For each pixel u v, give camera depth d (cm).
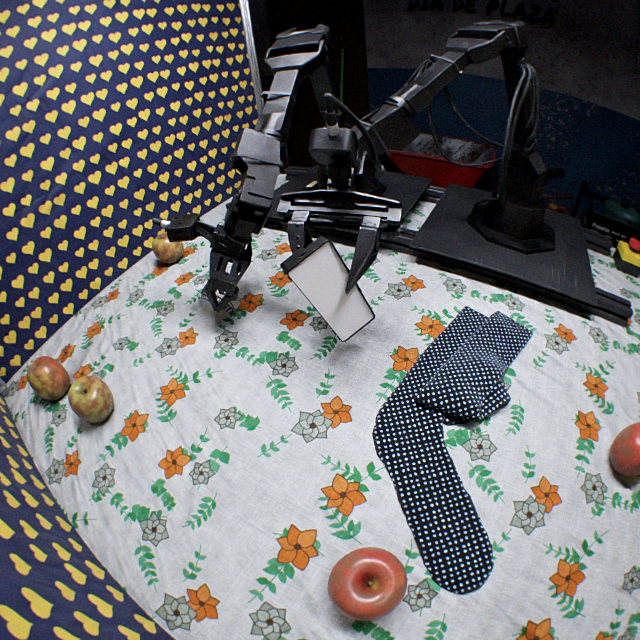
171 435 40.9
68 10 29.2
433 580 25.7
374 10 155.1
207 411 43.4
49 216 50.0
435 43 157.1
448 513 30.3
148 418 43.0
